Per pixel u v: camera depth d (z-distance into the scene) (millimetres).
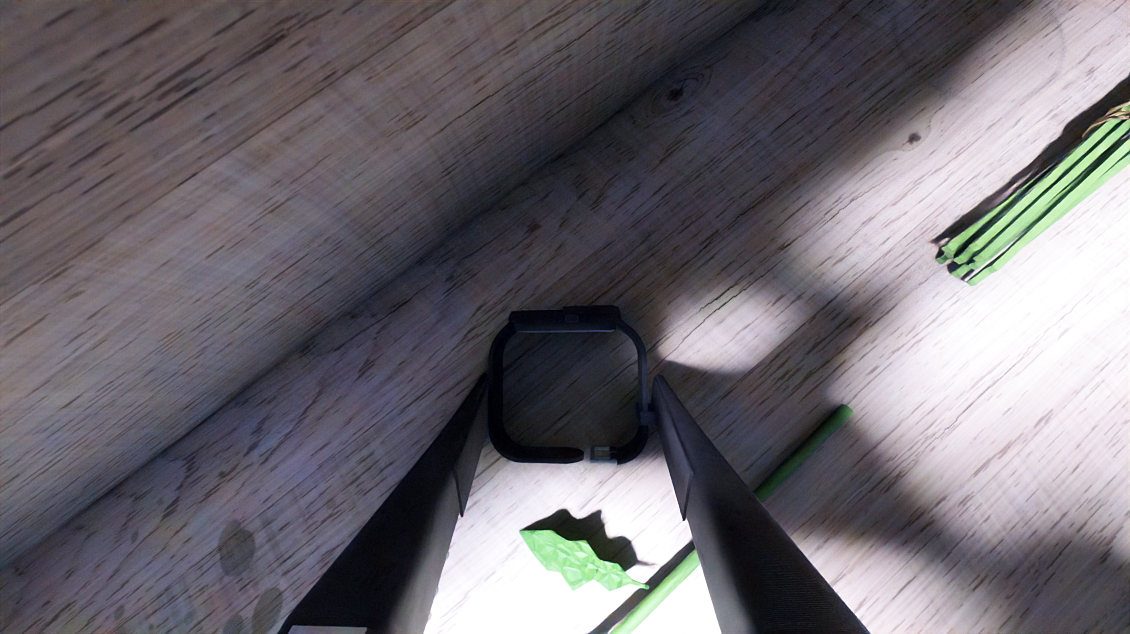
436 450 134
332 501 190
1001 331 194
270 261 145
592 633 174
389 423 197
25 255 94
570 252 212
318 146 121
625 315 204
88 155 87
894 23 234
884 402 189
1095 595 169
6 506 156
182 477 196
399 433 196
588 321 164
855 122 221
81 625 184
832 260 205
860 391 191
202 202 112
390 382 201
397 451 194
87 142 86
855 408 189
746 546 99
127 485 196
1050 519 176
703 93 229
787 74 230
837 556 176
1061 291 197
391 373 202
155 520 192
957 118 219
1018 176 210
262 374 200
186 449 199
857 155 217
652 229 213
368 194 150
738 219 212
